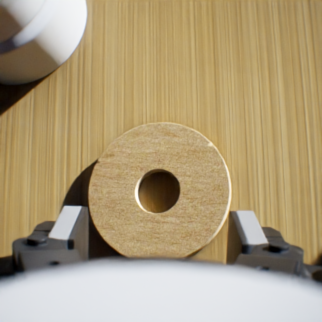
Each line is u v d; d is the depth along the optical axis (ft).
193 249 0.888
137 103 0.969
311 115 0.913
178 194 0.925
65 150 0.974
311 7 0.950
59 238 0.590
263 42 0.952
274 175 0.904
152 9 1.000
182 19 0.986
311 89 0.921
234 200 0.907
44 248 0.552
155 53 0.982
